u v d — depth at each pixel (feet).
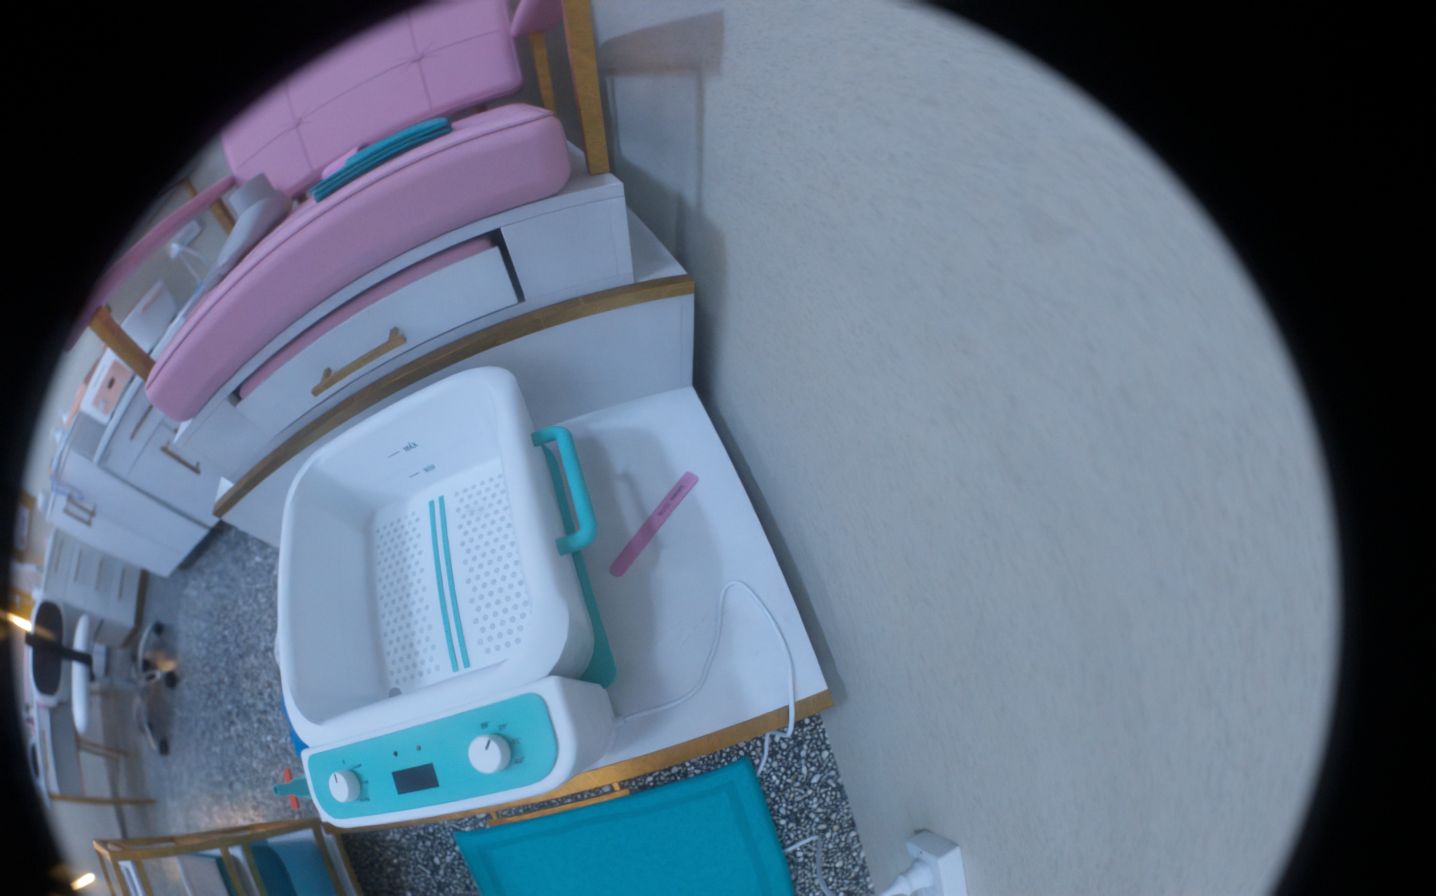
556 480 1.633
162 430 1.058
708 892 1.897
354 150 0.494
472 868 1.910
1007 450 0.541
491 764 0.814
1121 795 0.376
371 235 0.593
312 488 1.177
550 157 0.605
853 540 1.248
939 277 0.476
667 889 1.906
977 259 0.373
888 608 1.166
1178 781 0.243
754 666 1.570
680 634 1.605
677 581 1.656
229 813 1.884
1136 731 0.356
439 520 1.526
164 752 1.873
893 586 1.101
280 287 0.539
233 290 0.411
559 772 0.869
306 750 0.870
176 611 2.387
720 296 1.400
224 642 2.287
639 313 1.365
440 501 1.541
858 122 0.320
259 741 2.082
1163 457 0.234
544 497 1.149
